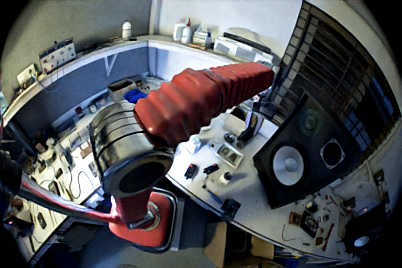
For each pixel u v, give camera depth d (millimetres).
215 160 845
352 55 221
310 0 209
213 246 781
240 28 678
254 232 543
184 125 149
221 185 727
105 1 439
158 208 566
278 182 592
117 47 651
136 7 718
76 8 280
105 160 97
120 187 114
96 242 718
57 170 484
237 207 583
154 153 120
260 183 767
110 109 133
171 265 788
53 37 284
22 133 306
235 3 551
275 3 397
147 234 458
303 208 631
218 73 170
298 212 611
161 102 140
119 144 105
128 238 418
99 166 98
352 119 1231
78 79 739
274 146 653
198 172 765
